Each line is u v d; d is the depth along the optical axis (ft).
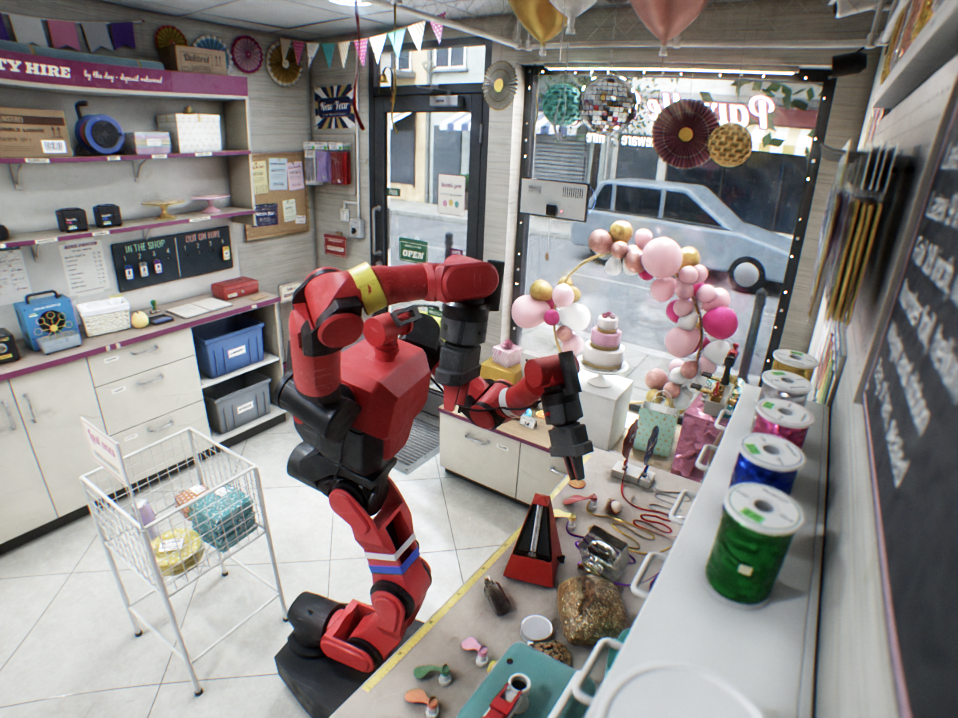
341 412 3.406
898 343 1.356
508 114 8.903
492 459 9.131
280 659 5.537
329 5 7.968
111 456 4.441
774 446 1.845
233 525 5.707
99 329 8.022
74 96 7.577
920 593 0.737
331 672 5.445
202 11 8.156
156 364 8.556
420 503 9.237
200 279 10.270
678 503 2.256
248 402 10.614
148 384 8.506
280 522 8.505
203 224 10.025
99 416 7.891
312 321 2.931
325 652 5.382
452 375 3.184
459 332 3.169
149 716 5.276
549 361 3.877
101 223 7.878
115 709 5.319
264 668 5.957
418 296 3.018
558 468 8.385
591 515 4.658
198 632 6.335
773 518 1.462
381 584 4.745
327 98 11.135
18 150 6.610
